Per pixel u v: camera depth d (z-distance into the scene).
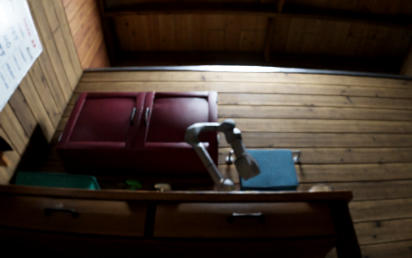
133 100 1.889
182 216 1.098
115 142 1.637
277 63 3.290
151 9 2.856
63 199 1.130
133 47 3.377
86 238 1.042
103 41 2.972
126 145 1.623
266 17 3.103
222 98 2.250
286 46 3.366
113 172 1.755
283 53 3.437
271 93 2.303
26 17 1.543
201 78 2.418
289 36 3.268
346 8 2.981
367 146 1.938
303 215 1.102
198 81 2.394
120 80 2.394
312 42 3.315
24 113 1.612
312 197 1.139
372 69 3.293
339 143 1.955
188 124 1.749
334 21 3.106
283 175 1.647
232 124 1.594
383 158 1.866
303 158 1.865
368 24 2.869
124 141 1.652
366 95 2.317
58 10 1.957
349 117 2.135
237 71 2.492
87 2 2.475
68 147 1.605
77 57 2.350
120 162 1.681
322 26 3.159
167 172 1.750
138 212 1.105
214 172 1.375
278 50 3.408
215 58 3.330
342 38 3.259
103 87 2.329
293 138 1.981
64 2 2.036
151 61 3.280
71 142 1.631
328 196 1.141
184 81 2.393
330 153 1.895
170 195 1.142
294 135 2.000
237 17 3.110
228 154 1.883
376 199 1.653
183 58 3.323
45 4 1.767
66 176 1.304
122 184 1.717
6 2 1.334
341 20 2.855
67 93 2.193
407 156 1.877
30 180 1.271
